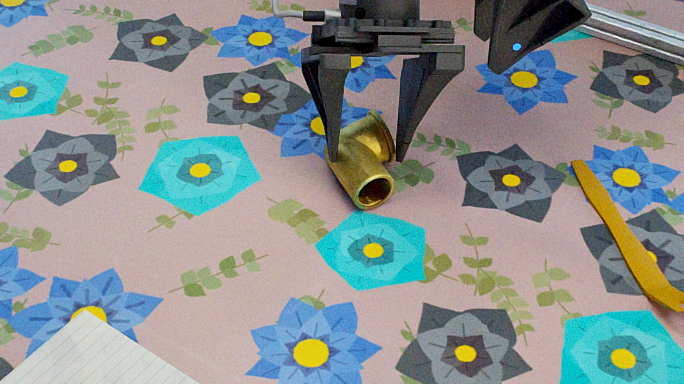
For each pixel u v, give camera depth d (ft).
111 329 2.287
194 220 2.534
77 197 2.586
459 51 2.271
